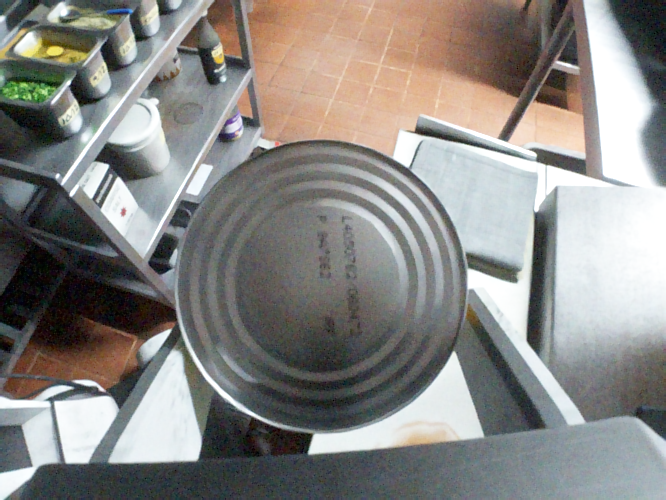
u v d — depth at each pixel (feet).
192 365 0.346
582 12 2.177
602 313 1.089
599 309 1.098
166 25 2.664
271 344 0.327
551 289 1.187
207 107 3.771
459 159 1.466
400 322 0.331
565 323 1.114
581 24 2.159
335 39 6.568
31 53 2.172
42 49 2.198
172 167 3.439
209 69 3.749
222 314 0.330
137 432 0.245
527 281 1.283
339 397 0.324
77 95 2.298
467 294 0.330
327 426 0.324
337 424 0.324
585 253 1.196
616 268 1.138
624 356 1.012
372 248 0.334
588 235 1.221
